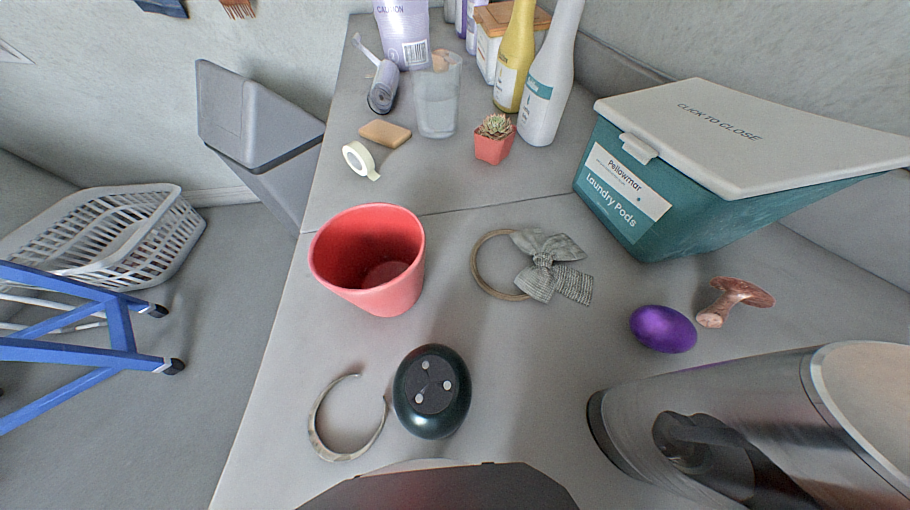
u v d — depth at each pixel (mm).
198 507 889
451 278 306
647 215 275
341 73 743
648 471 165
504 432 214
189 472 938
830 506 94
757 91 352
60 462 1000
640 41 485
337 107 612
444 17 1058
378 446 212
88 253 1555
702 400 121
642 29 481
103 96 1288
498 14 607
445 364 188
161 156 1503
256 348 1165
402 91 656
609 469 201
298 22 1143
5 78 1241
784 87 334
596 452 206
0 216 1378
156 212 1369
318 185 431
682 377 137
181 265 1476
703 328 261
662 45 450
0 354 789
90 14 1107
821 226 310
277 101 925
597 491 195
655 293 284
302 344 266
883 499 83
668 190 251
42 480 980
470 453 207
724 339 255
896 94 282
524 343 256
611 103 299
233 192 1718
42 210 1475
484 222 361
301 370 251
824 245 311
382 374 244
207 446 973
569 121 522
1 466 1016
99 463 984
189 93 1293
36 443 1040
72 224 1539
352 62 794
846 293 282
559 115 428
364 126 523
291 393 239
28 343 817
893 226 279
